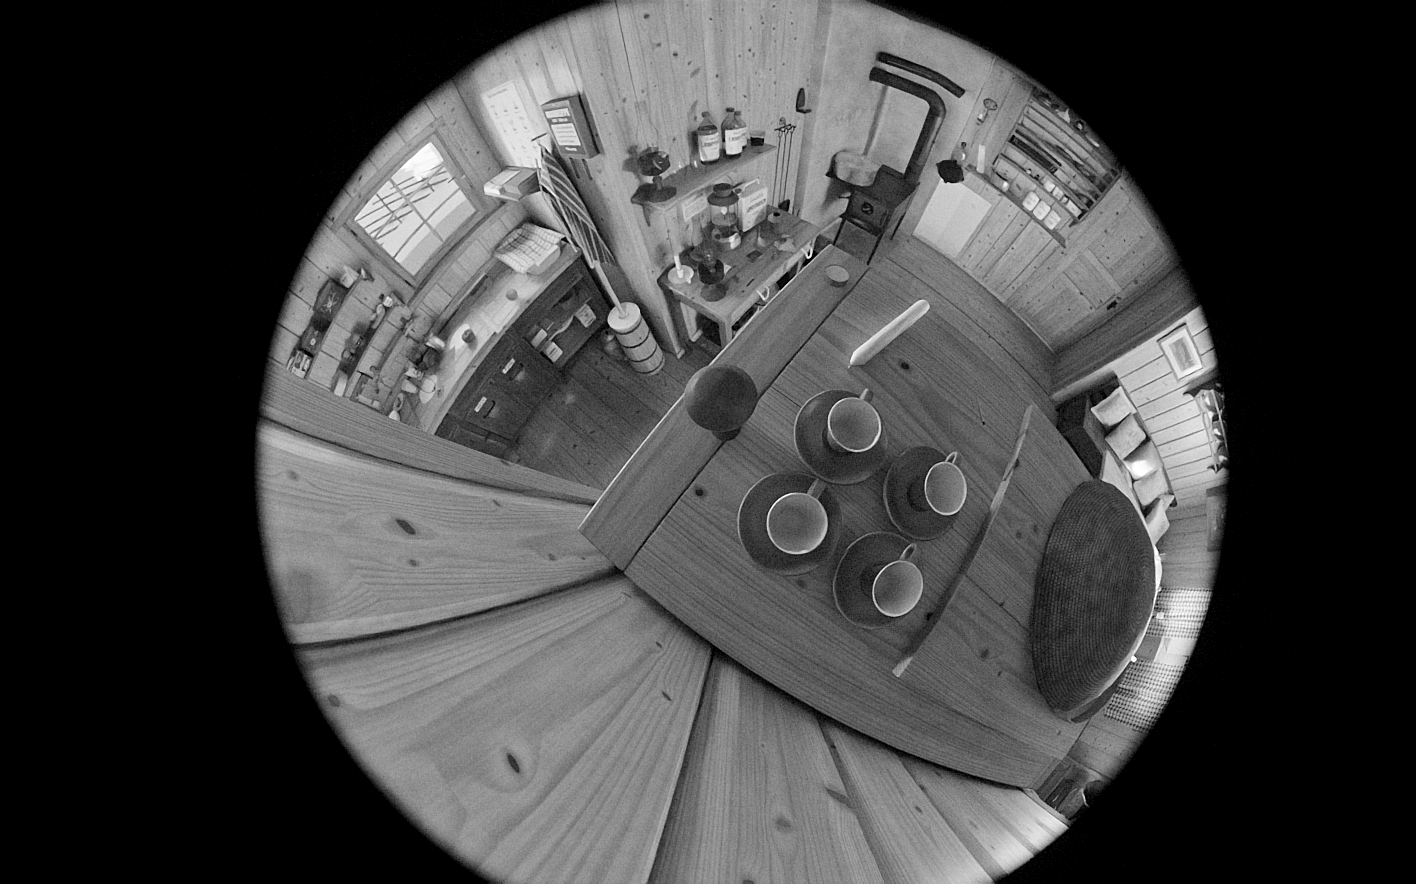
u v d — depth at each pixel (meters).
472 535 0.201
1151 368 0.928
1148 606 0.185
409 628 0.092
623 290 1.682
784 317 0.430
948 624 0.329
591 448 2.028
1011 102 0.582
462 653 0.108
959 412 0.403
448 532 0.176
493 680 0.110
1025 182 1.131
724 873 0.067
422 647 0.088
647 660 0.247
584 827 0.064
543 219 1.343
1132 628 0.186
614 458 2.014
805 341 0.424
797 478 0.371
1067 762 0.938
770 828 0.114
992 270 2.083
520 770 0.073
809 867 0.083
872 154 1.826
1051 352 2.200
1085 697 0.218
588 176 0.767
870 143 1.674
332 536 0.068
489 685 0.105
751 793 0.144
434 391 1.233
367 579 0.079
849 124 1.290
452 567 0.153
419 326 1.194
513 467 0.401
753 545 0.360
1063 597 0.282
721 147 0.989
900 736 0.317
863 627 0.334
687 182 0.924
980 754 0.295
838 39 0.525
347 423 0.120
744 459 0.392
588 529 0.377
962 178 1.488
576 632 0.211
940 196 1.838
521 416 1.890
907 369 0.415
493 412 1.633
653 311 1.703
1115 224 0.709
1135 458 1.352
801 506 0.343
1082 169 0.581
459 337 1.289
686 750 0.173
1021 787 0.275
